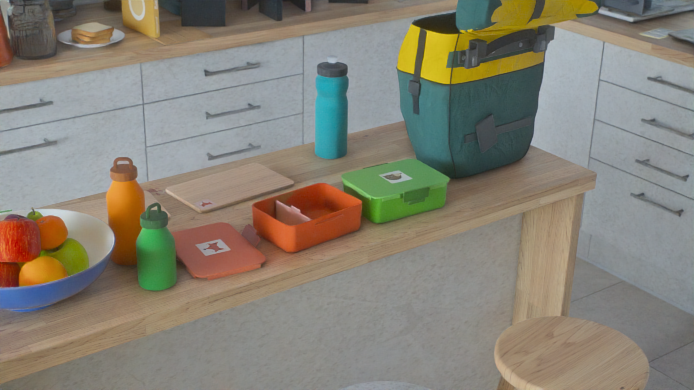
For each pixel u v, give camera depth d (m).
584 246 3.916
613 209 3.671
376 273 2.262
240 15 3.537
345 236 1.991
